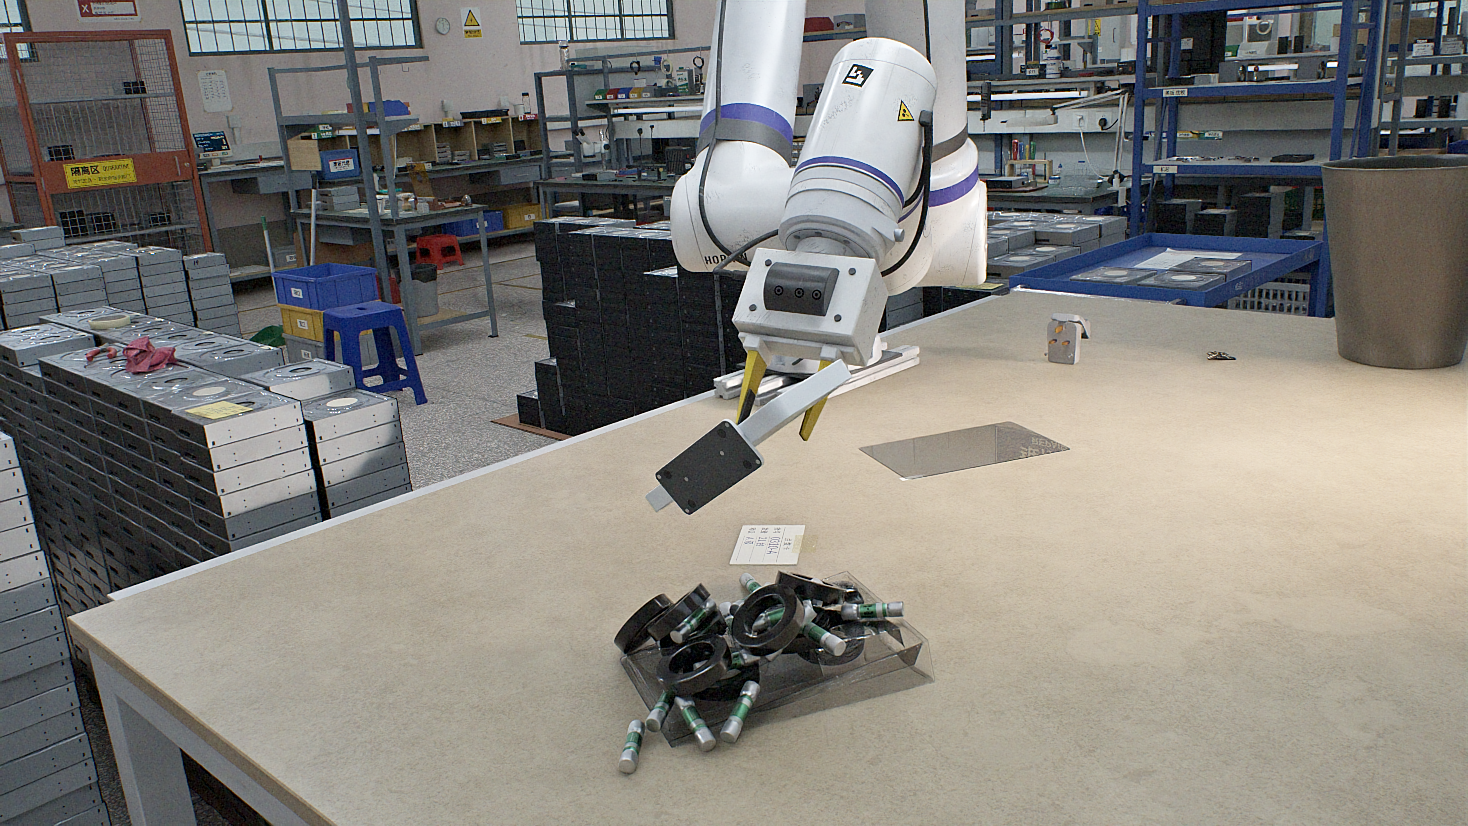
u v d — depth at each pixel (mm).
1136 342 1981
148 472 2182
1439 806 752
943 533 1237
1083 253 3190
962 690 927
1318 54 7257
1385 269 1688
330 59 9270
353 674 1017
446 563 1243
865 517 1294
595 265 4336
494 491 1455
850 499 1351
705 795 814
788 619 904
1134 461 1414
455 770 863
